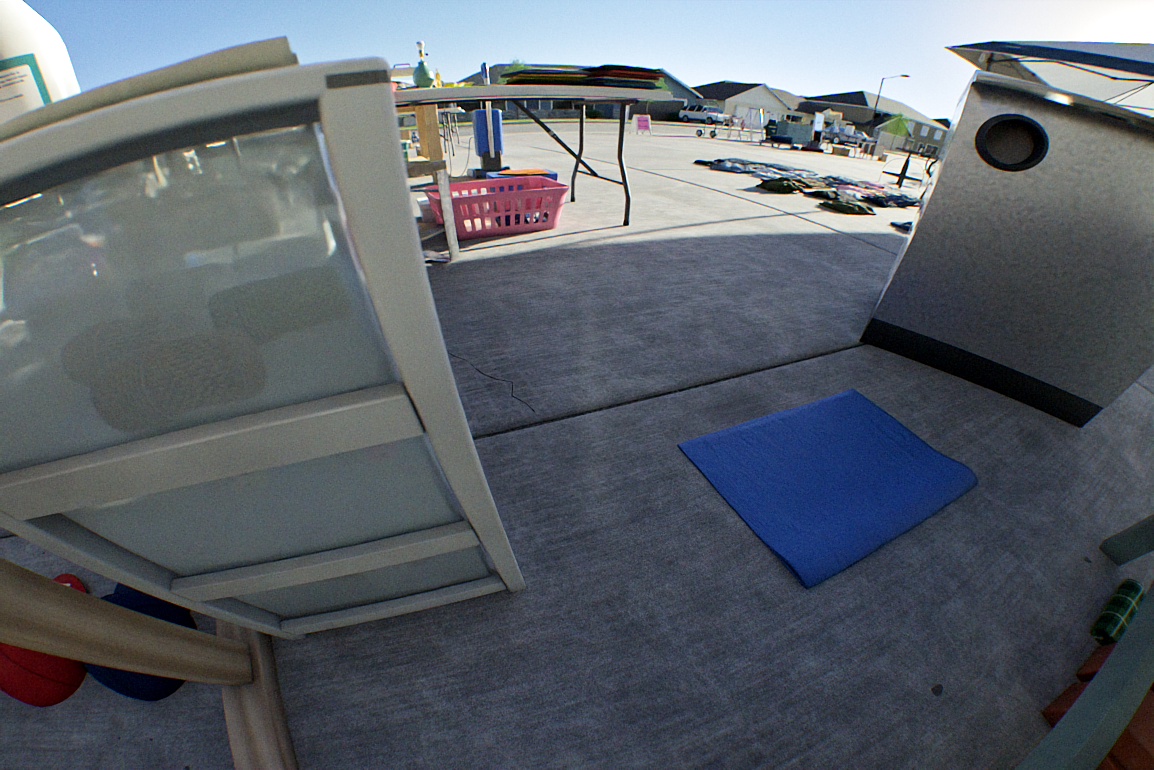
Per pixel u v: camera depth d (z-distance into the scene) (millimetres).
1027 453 718
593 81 1372
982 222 692
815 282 1408
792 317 1176
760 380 925
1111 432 757
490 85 1163
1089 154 456
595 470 717
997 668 374
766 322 1144
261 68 102
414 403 217
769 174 3556
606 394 881
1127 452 693
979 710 330
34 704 252
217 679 315
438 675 428
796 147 8950
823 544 567
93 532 215
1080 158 473
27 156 67
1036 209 597
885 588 512
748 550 585
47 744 223
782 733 356
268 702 345
